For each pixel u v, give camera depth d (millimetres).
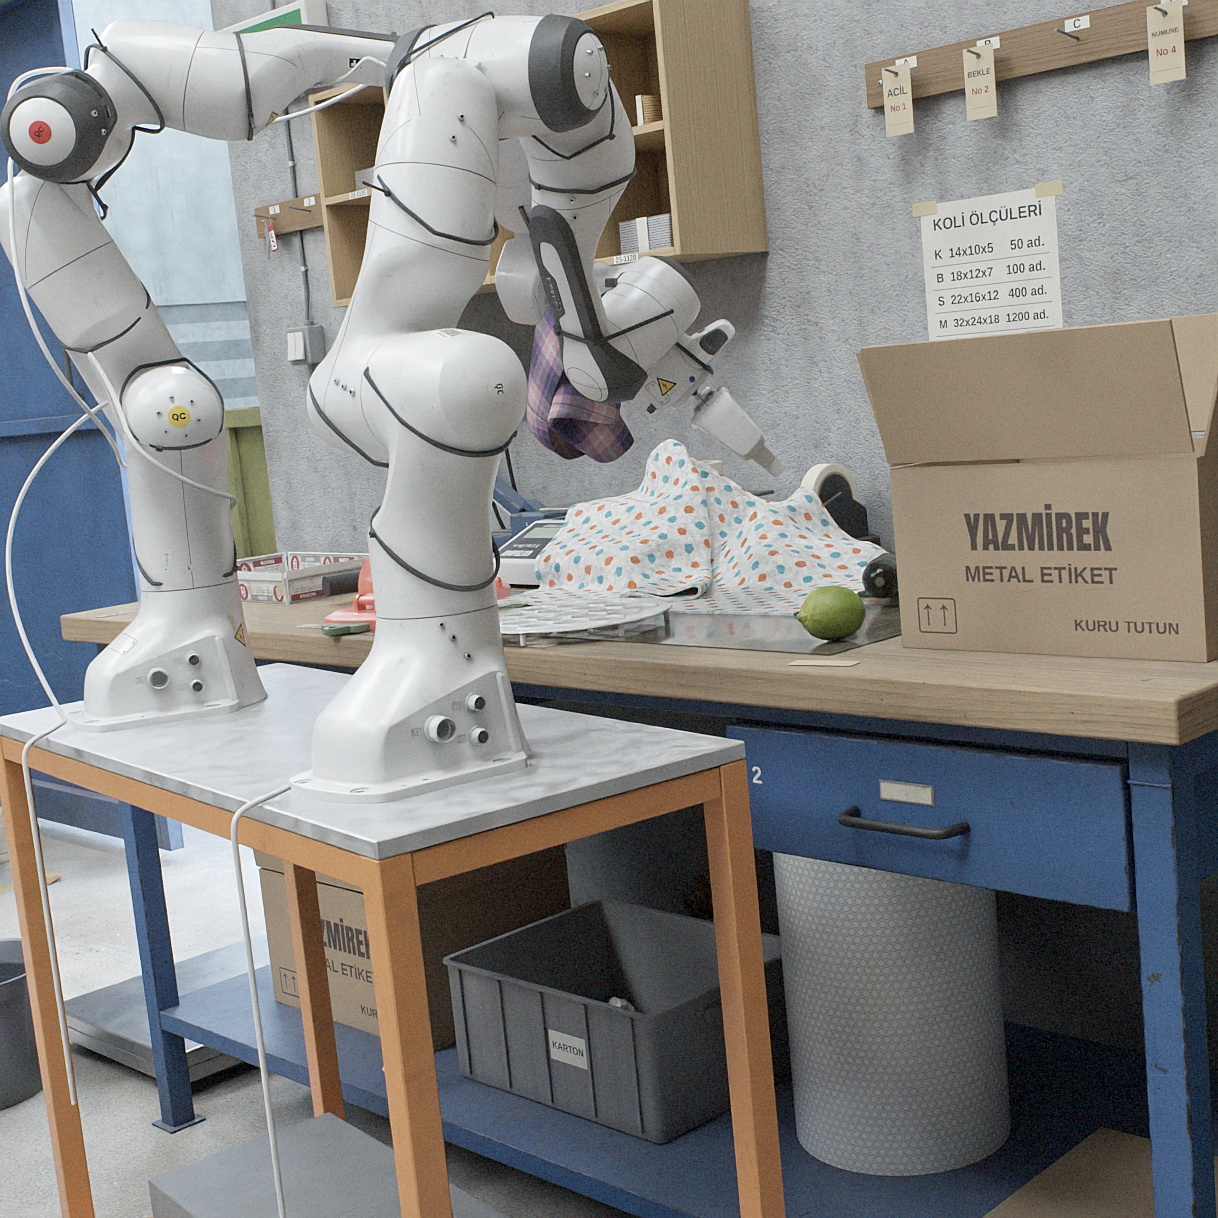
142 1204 2596
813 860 2018
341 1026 2685
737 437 1993
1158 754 1472
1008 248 2313
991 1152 2066
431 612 1542
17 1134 2895
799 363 2593
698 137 2487
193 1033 2758
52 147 1811
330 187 3041
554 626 1995
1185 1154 1517
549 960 2561
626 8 2472
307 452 3523
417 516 1525
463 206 1531
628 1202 2066
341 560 2843
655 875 2996
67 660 4834
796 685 1692
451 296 1571
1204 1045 1523
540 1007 2285
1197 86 2095
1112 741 1502
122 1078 3095
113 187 17495
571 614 2103
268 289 3527
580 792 1470
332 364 1575
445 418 1466
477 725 1550
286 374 3530
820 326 2554
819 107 2492
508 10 2908
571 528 2549
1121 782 1498
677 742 1600
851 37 2434
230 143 3538
